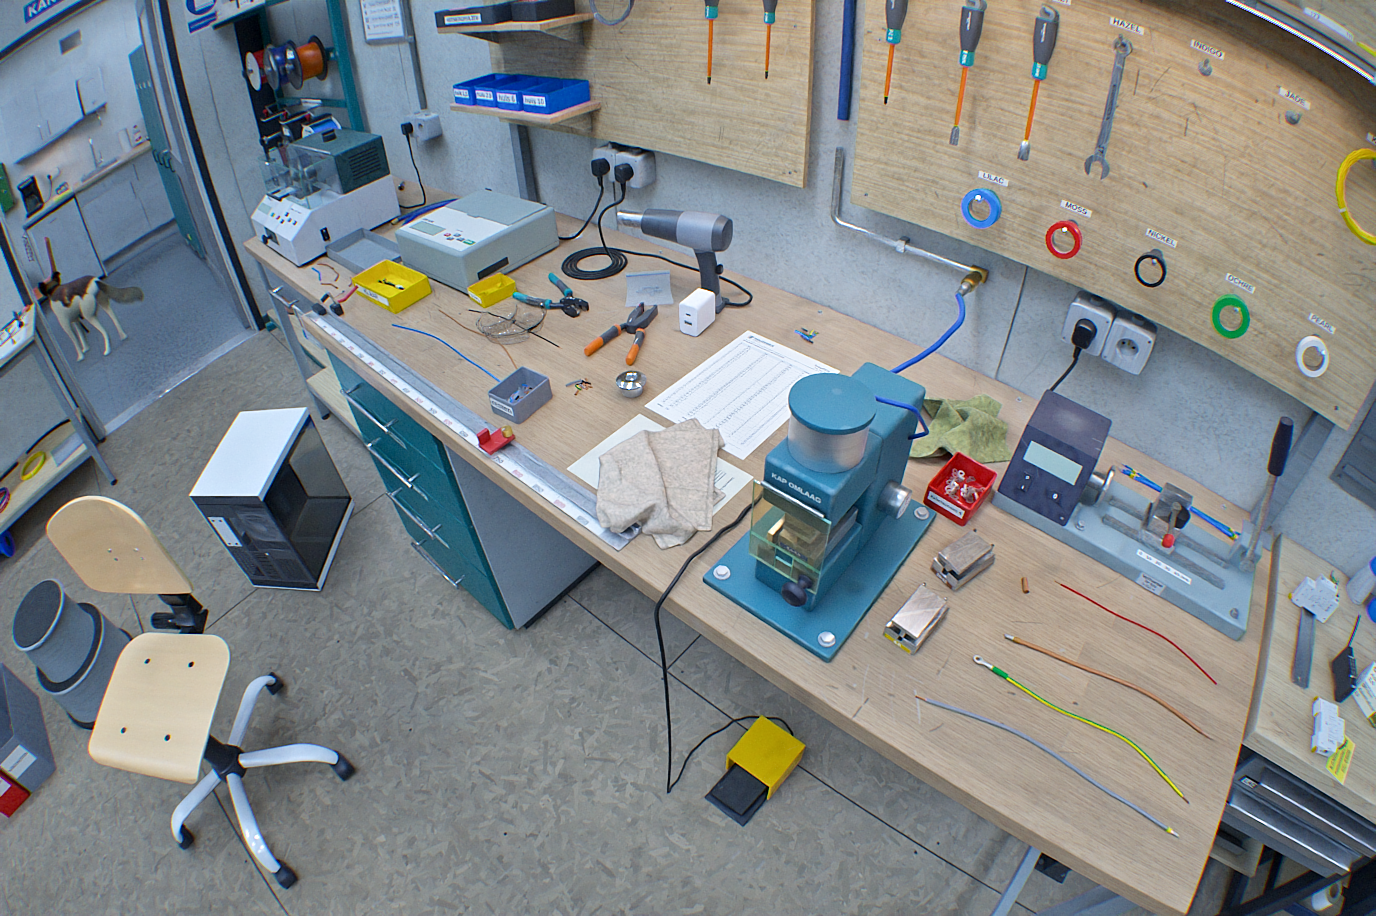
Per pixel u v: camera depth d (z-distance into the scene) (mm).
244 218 2800
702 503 968
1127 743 665
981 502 948
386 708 1670
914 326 1244
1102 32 661
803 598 748
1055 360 1070
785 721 1641
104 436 2594
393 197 1891
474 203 1564
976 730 707
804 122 1081
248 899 1224
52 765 1342
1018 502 919
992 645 788
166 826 1324
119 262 4310
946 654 784
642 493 957
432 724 1641
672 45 1150
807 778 1525
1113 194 794
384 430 1344
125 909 1096
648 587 893
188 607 1309
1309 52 445
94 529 1068
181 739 1082
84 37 3167
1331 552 802
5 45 1204
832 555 800
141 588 1213
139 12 2140
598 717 1664
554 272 1504
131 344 3251
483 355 1273
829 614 821
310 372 2419
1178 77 622
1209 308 773
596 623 1873
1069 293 984
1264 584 801
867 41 910
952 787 670
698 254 1282
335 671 1746
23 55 2669
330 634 1838
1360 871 621
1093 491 927
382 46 1858
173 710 1133
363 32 1861
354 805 1459
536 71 1423
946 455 1037
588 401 1158
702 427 1092
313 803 1450
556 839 1427
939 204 1008
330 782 1499
